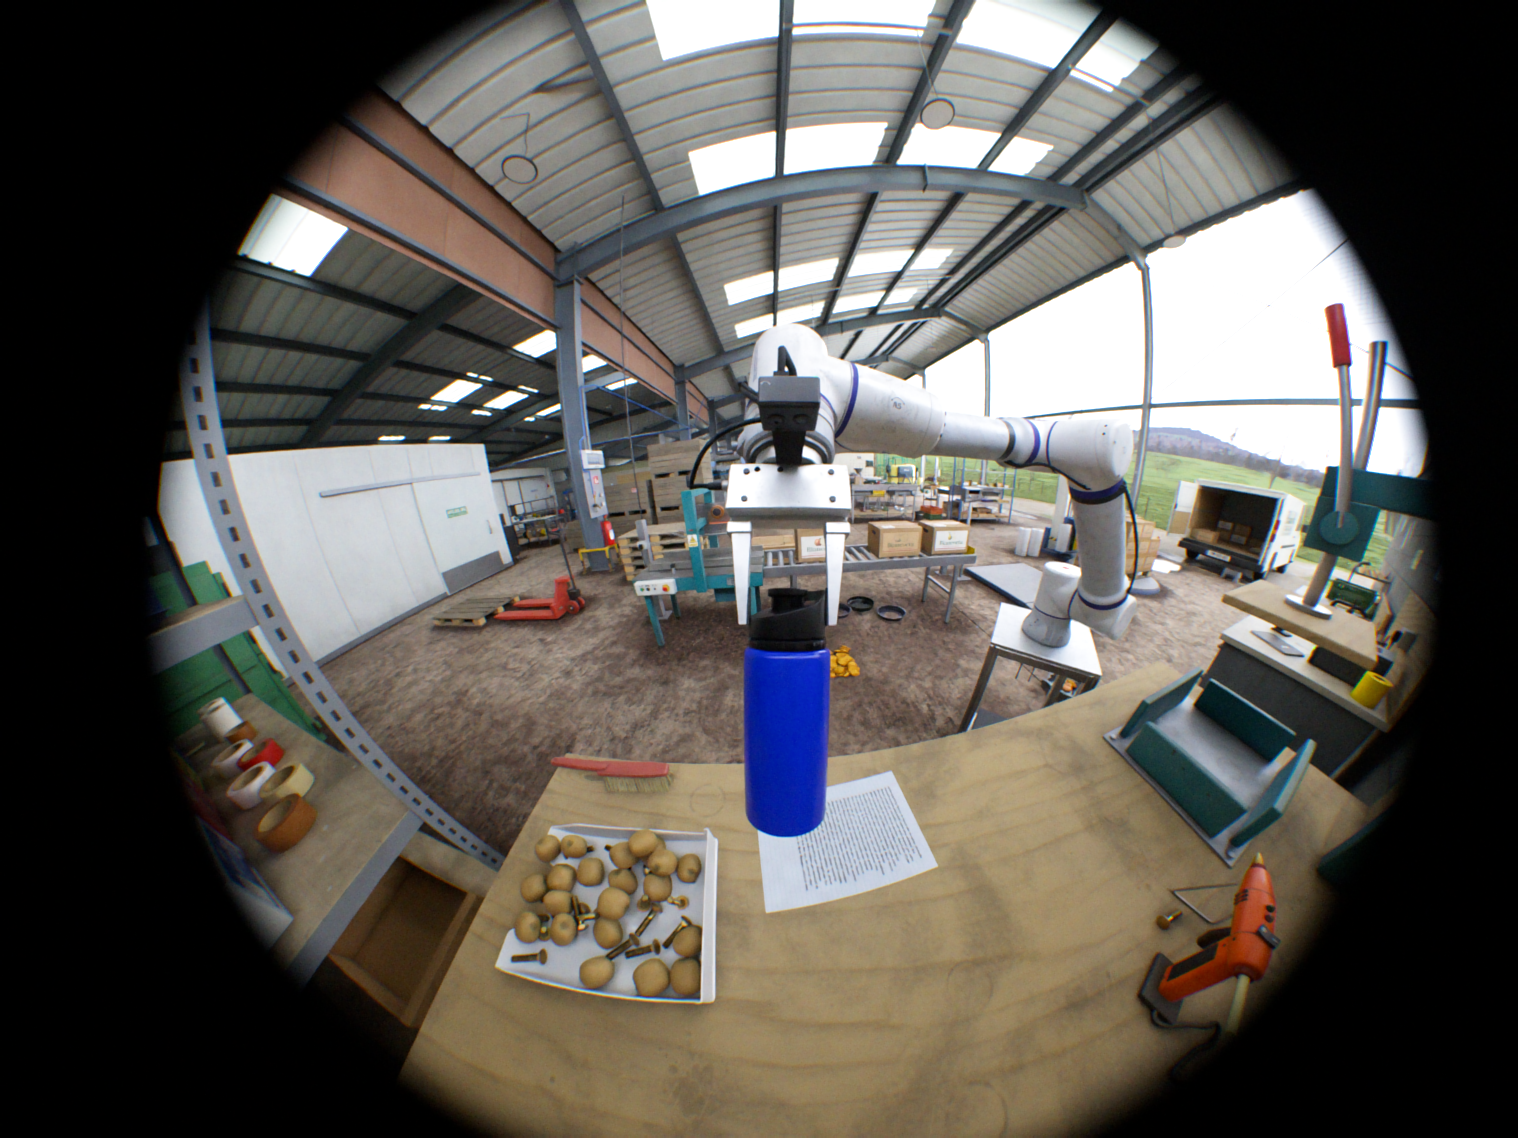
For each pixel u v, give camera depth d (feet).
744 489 0.791
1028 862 0.948
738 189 8.263
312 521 4.499
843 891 1.026
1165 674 1.835
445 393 17.343
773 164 7.435
